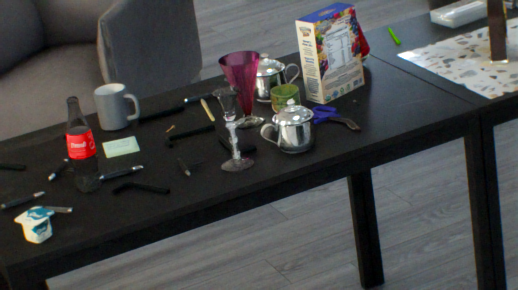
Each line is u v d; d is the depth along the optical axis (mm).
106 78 4141
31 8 4678
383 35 3448
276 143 2801
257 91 3095
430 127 2857
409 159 4501
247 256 4020
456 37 3342
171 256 4096
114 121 3090
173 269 4014
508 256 3777
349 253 3939
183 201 2676
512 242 3850
